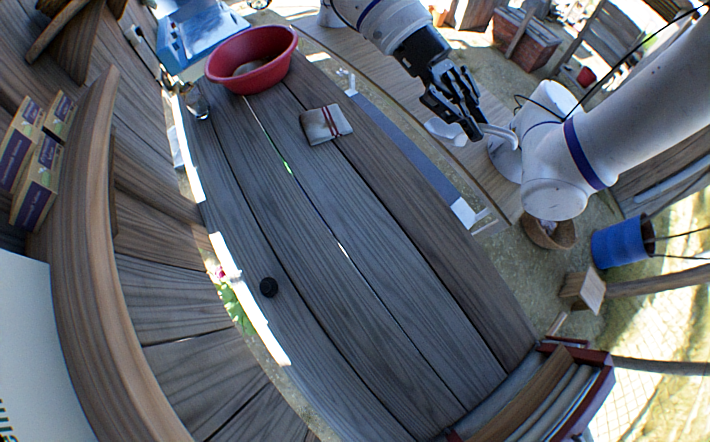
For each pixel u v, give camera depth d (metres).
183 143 0.651
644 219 0.829
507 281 1.311
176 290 0.321
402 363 0.468
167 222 0.407
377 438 0.403
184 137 0.659
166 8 0.900
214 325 0.368
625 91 0.164
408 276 0.533
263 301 0.509
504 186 0.608
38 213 0.060
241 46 0.703
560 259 1.349
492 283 0.525
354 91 1.572
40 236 0.063
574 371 0.294
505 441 0.266
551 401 0.278
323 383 0.452
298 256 0.543
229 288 0.826
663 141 0.125
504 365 0.456
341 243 0.555
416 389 0.446
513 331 0.484
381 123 1.355
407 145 1.308
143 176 0.354
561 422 0.212
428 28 0.228
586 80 1.588
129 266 0.232
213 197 0.588
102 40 0.251
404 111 0.703
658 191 0.920
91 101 0.103
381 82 0.722
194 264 0.434
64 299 0.053
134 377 0.054
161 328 0.232
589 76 1.514
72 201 0.072
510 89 1.879
